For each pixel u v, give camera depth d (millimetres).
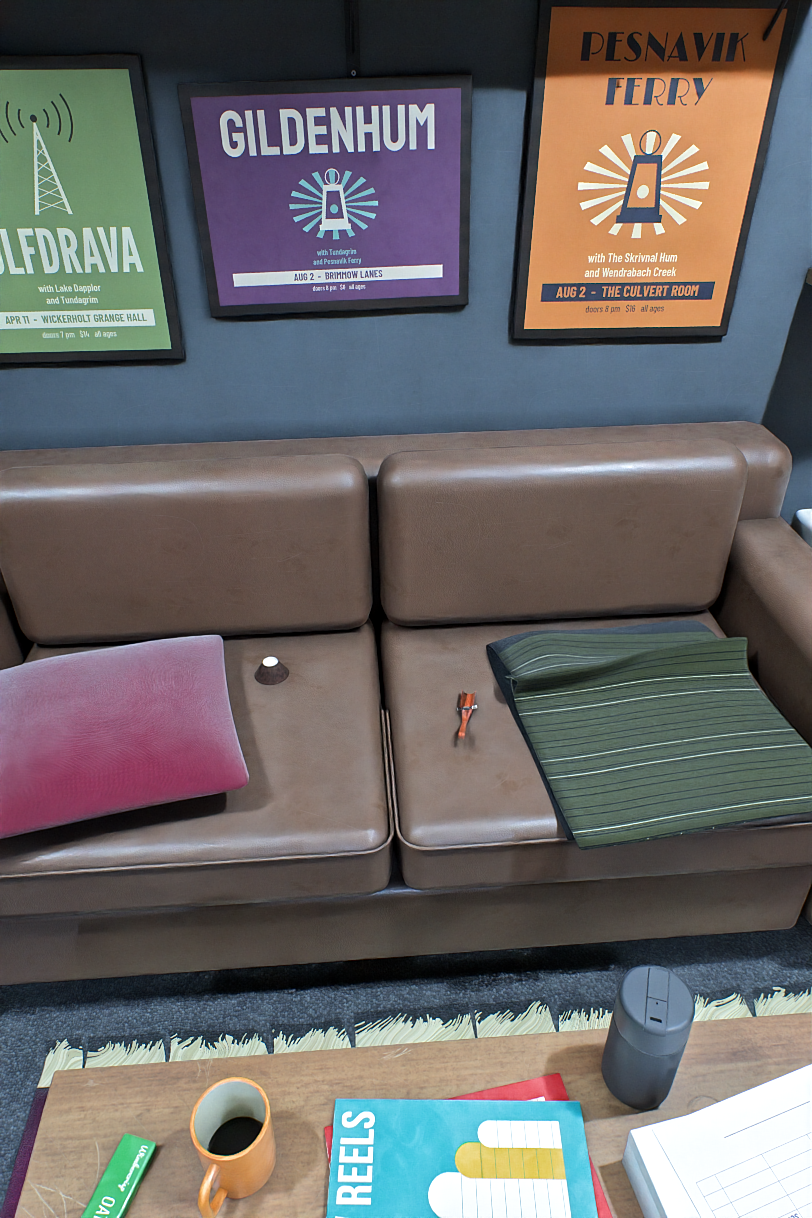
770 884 1388
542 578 1600
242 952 1390
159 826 1257
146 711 1280
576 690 1476
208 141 1446
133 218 1505
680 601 1654
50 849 1228
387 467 1499
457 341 1687
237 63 1401
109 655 1408
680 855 1290
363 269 1581
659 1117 930
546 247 1582
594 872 1299
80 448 1693
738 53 1429
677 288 1642
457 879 1285
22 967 1371
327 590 1581
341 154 1472
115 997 1505
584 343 1707
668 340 1716
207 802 1296
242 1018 1469
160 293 1580
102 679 1342
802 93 1484
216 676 1417
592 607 1648
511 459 1499
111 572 1527
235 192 1493
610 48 1412
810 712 1392
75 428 1732
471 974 1533
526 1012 1469
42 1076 1387
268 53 1397
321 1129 925
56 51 1375
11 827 1164
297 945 1390
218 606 1584
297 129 1446
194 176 1475
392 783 1348
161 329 1616
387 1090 959
